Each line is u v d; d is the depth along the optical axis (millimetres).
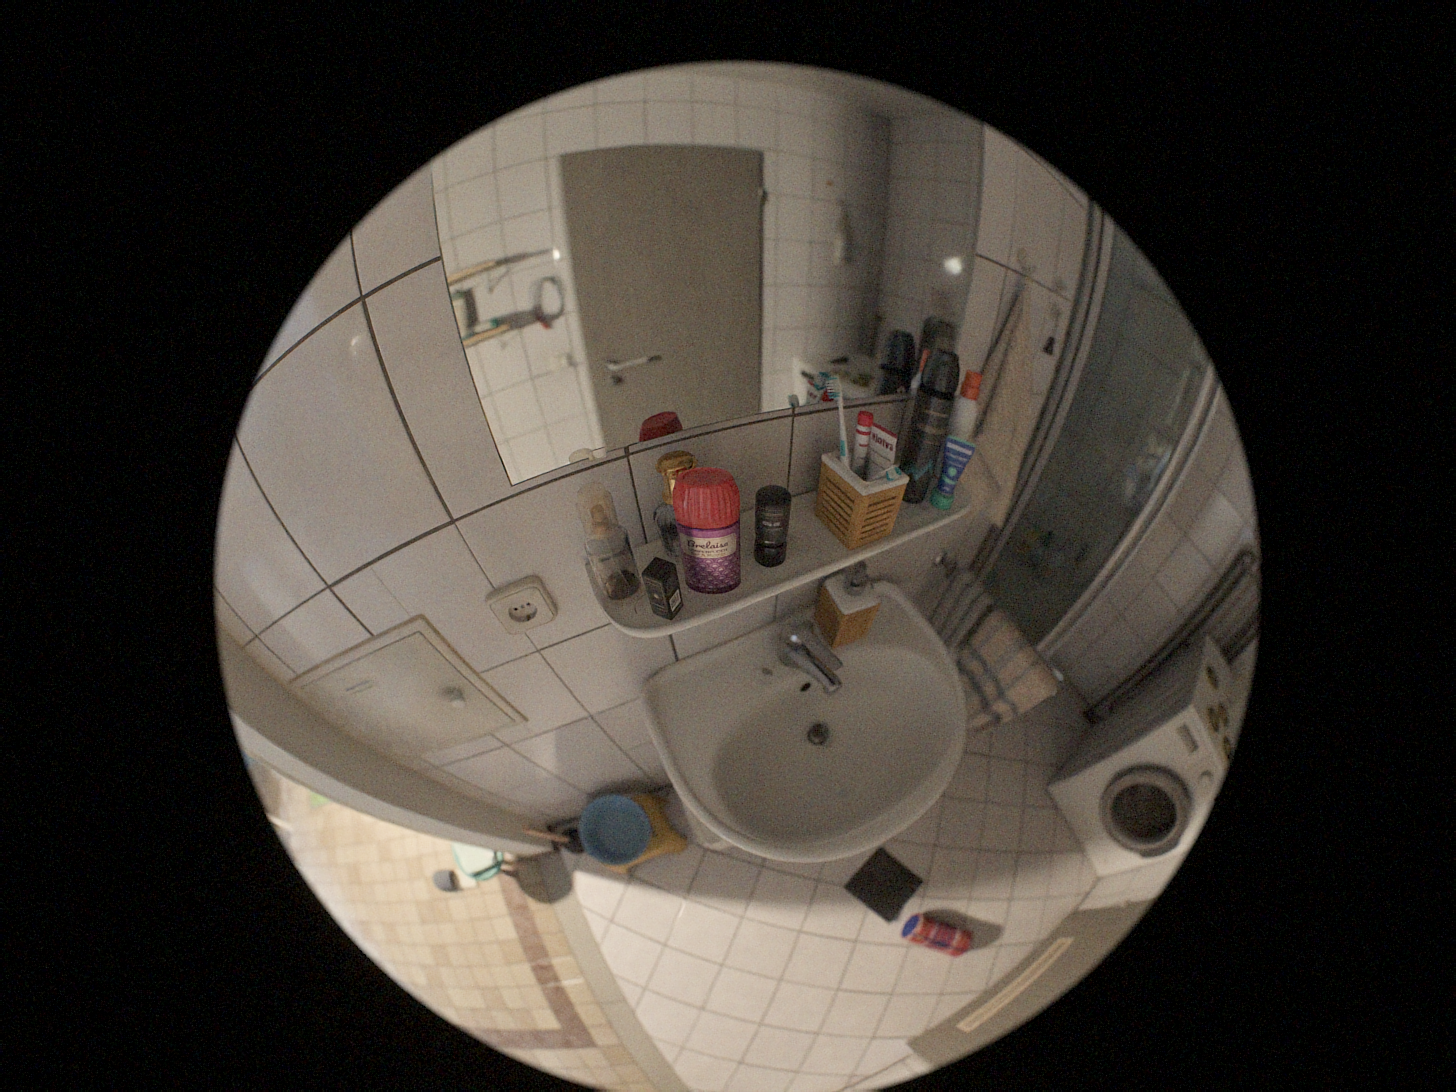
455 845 875
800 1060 551
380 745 469
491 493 334
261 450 138
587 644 562
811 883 1052
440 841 1032
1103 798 808
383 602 332
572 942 864
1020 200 258
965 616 851
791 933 929
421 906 806
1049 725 1343
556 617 480
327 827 874
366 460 231
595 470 378
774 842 513
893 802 549
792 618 673
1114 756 805
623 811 1043
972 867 1007
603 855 904
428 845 1006
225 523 129
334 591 281
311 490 205
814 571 443
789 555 467
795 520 509
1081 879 826
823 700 785
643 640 618
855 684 785
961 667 905
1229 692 456
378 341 173
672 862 1111
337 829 893
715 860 1120
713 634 697
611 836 986
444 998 522
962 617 862
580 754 817
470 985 621
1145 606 989
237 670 180
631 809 1025
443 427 262
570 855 1096
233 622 177
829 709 788
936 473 548
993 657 792
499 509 350
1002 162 202
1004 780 1218
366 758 436
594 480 386
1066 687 1456
